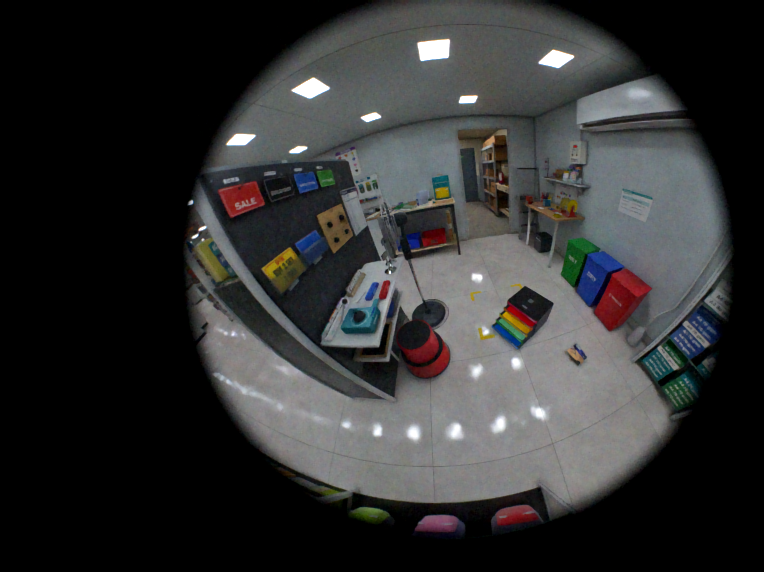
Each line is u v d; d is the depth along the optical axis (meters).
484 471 0.528
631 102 0.504
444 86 1.018
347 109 0.977
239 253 0.236
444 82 0.946
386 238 2.531
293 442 0.517
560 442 0.578
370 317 0.548
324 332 0.500
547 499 0.318
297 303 0.428
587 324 1.276
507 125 2.057
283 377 0.976
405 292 2.076
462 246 2.961
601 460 0.393
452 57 0.620
